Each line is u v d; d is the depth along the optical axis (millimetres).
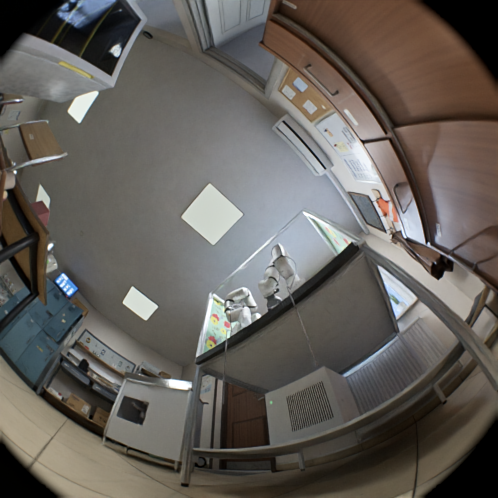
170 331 3016
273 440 449
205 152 1877
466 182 172
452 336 535
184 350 3259
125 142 1739
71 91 309
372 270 645
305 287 694
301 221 2231
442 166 240
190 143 1824
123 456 429
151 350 3277
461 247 300
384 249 1733
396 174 473
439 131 174
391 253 1607
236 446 1317
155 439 720
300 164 1943
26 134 245
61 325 1641
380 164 525
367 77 257
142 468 318
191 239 2303
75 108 1329
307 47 273
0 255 252
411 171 393
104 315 2928
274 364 926
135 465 326
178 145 1824
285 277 989
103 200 2028
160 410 998
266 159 1925
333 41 209
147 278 2538
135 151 1806
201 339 1096
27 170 1546
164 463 763
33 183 1700
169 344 3190
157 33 899
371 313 794
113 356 2436
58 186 1838
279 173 1992
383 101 291
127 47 303
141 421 1088
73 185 1878
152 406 1022
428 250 835
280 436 450
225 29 816
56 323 1598
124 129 1661
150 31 853
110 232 2224
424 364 538
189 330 2990
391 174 503
